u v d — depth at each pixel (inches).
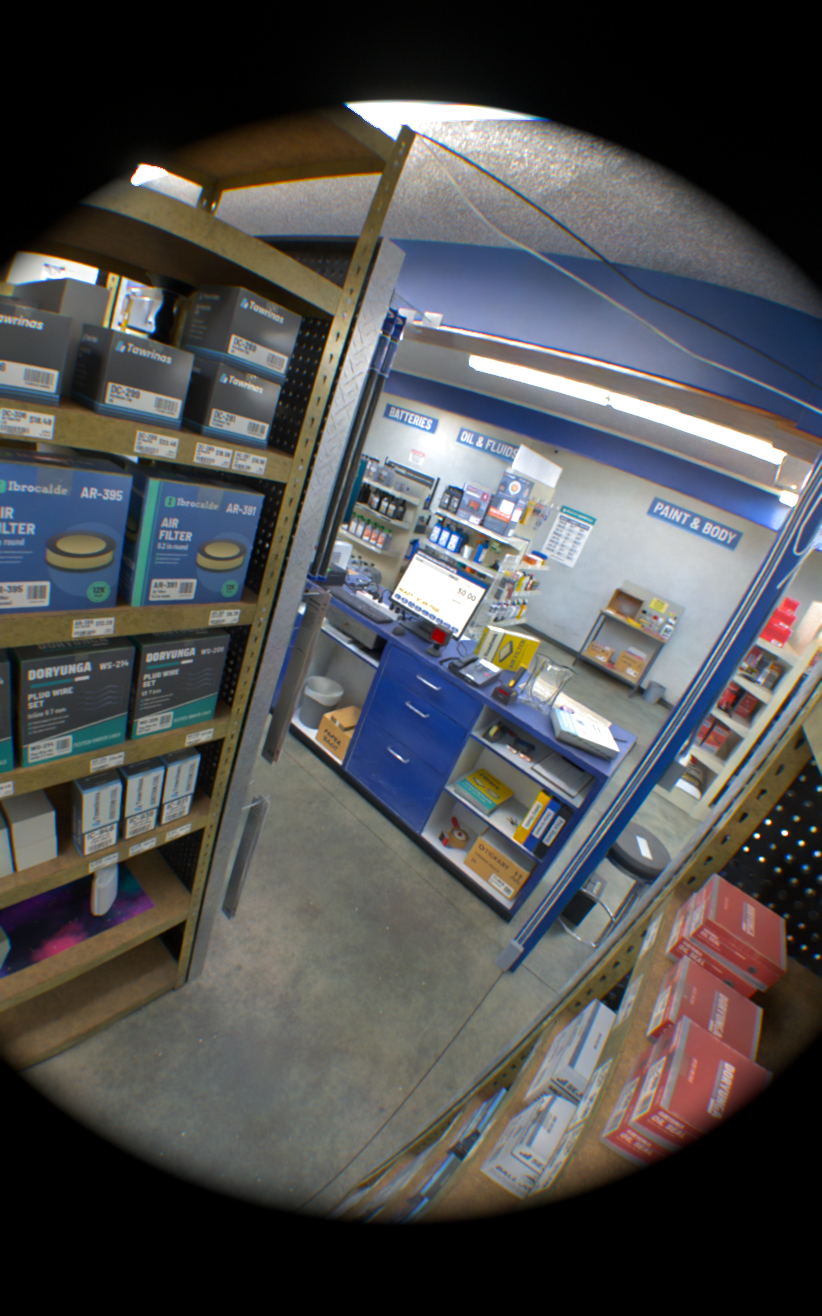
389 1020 69.40
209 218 22.11
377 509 226.51
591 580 274.35
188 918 55.83
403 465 336.57
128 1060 52.38
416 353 184.57
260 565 44.99
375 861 97.33
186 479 31.32
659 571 252.50
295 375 39.20
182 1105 50.18
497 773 103.01
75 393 25.96
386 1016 69.82
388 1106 58.19
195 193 81.09
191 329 29.30
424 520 313.34
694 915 19.66
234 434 31.13
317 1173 48.04
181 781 44.37
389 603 118.17
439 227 70.90
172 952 67.22
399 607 108.27
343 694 126.92
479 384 201.78
